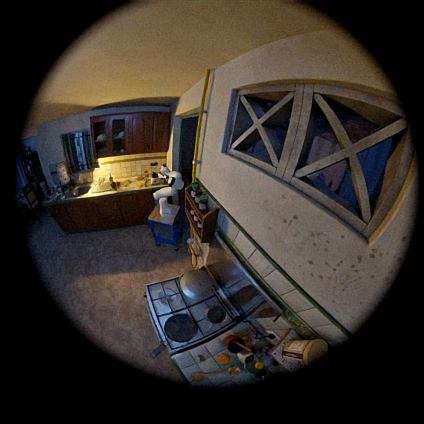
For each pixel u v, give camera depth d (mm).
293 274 233
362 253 80
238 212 449
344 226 133
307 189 233
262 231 348
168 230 1690
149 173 2102
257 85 287
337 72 73
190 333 294
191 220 760
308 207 214
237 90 377
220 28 134
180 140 1538
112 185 1334
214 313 450
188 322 364
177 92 883
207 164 630
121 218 1599
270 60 193
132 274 1058
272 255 310
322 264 163
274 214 304
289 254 255
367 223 94
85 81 209
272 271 297
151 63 317
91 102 577
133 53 195
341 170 1728
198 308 491
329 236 161
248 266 403
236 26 119
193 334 290
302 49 103
